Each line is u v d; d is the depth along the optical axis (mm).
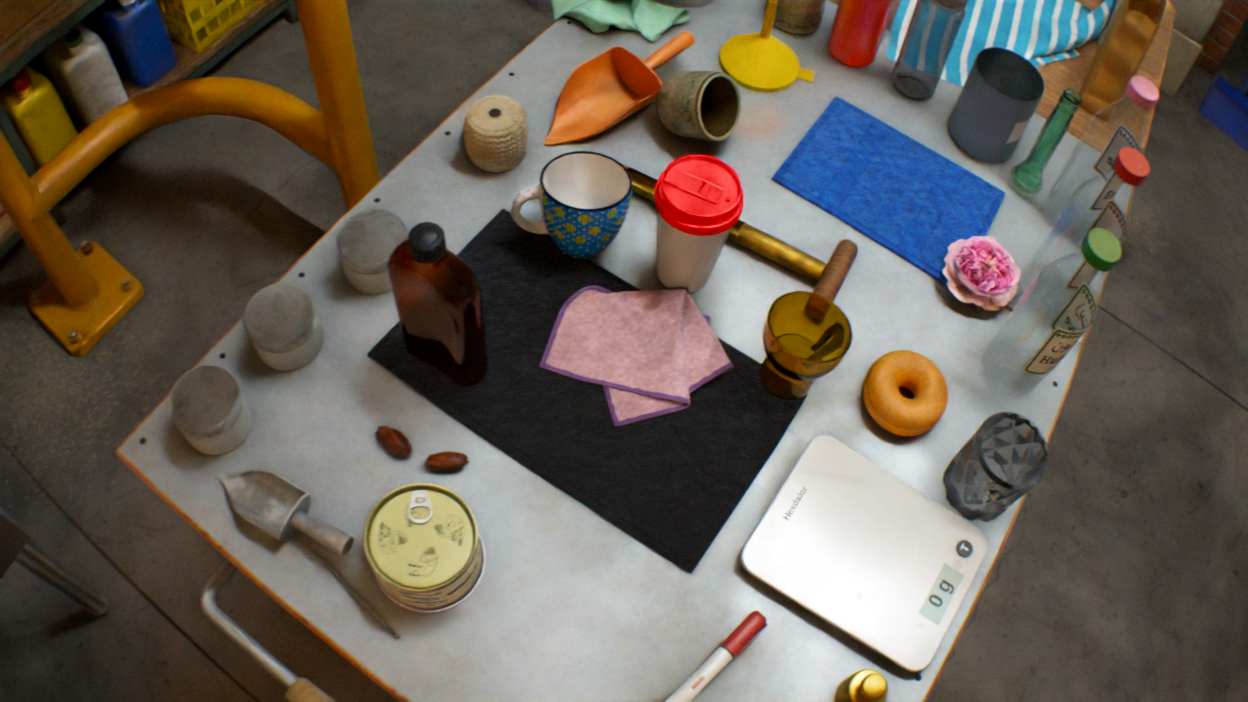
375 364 987
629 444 938
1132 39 1087
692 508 902
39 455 1808
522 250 1059
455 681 815
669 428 947
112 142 1781
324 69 1509
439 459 914
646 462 928
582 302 1018
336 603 851
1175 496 1771
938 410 921
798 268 1036
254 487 909
